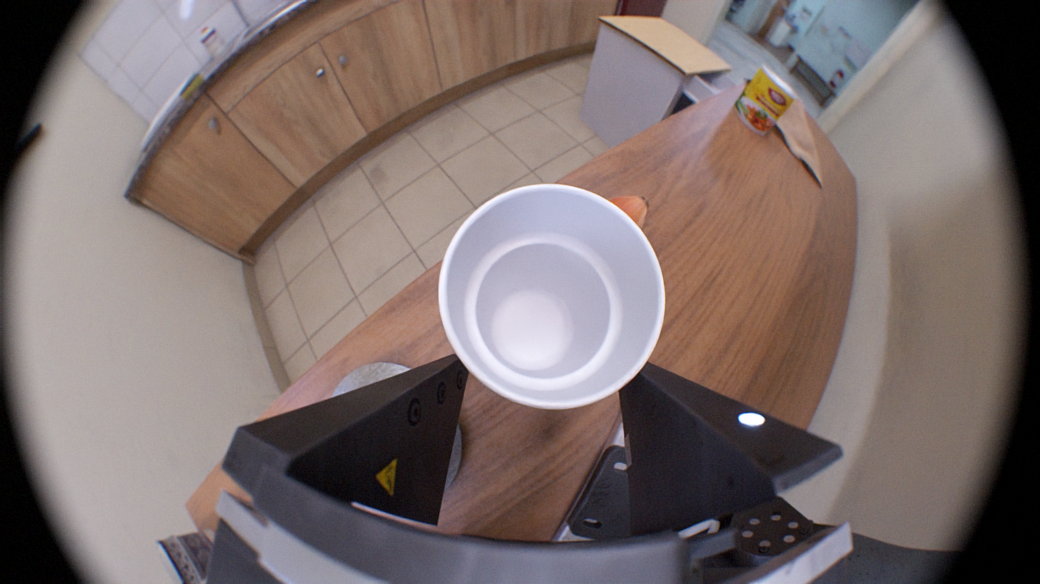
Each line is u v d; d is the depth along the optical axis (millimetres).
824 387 187
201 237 648
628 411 93
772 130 294
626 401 97
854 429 110
